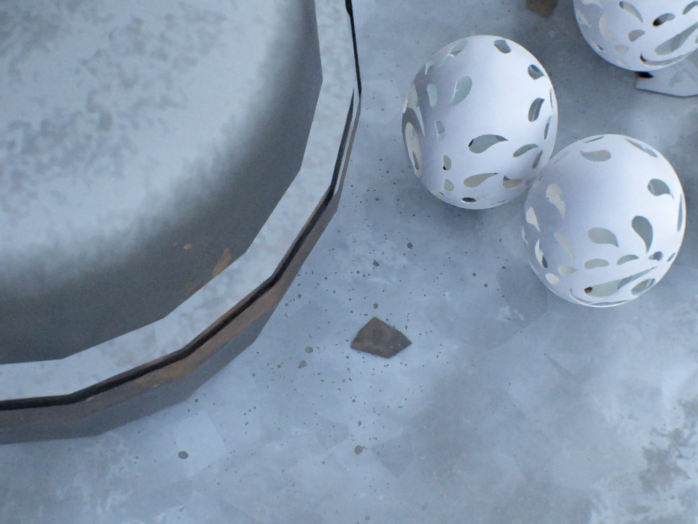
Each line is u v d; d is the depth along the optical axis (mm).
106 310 360
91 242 343
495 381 455
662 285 467
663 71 495
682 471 446
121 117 343
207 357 386
